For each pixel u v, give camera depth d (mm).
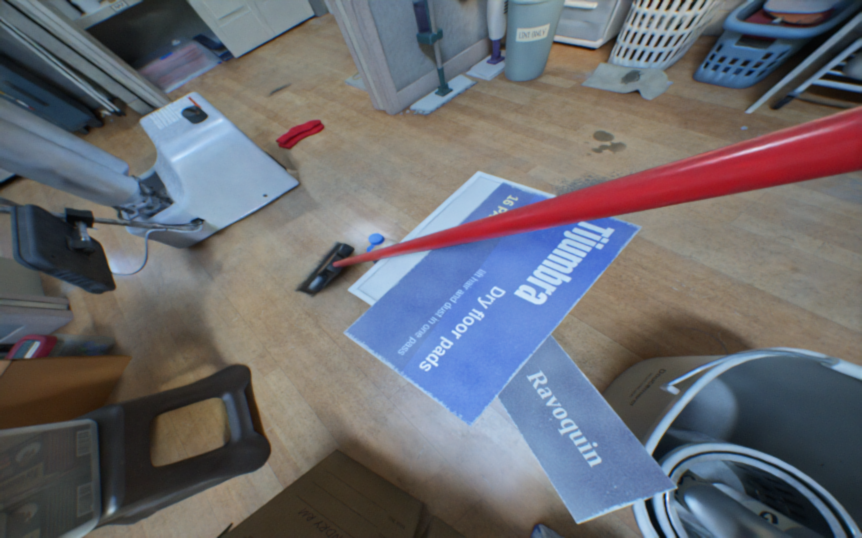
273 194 1071
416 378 269
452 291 302
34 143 654
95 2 1419
